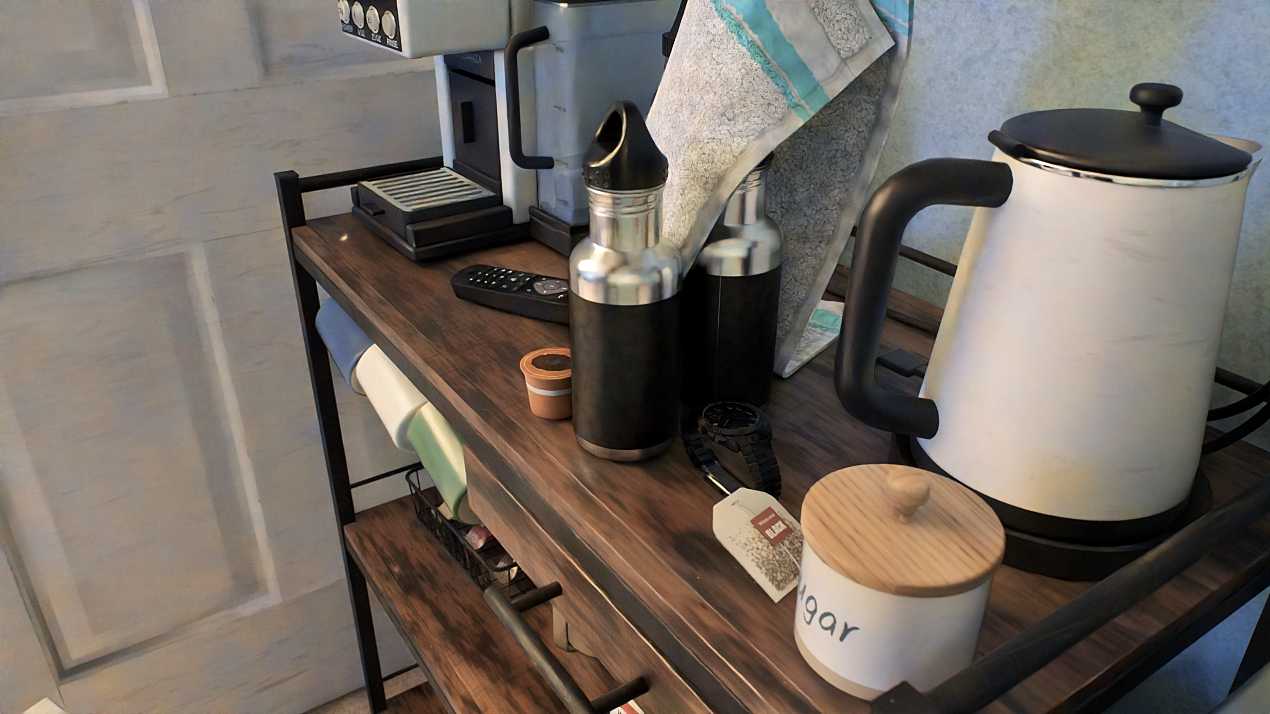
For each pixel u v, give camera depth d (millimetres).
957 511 431
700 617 476
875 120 613
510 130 847
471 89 935
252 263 1160
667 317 557
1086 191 444
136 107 1024
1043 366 477
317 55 1119
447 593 1059
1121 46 667
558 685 521
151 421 1169
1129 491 489
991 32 750
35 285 1047
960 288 520
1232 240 456
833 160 640
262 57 1083
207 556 1283
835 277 875
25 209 1002
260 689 1414
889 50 583
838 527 420
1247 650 646
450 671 956
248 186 1122
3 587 1142
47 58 965
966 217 815
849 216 646
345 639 1468
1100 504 492
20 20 940
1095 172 439
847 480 452
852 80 612
